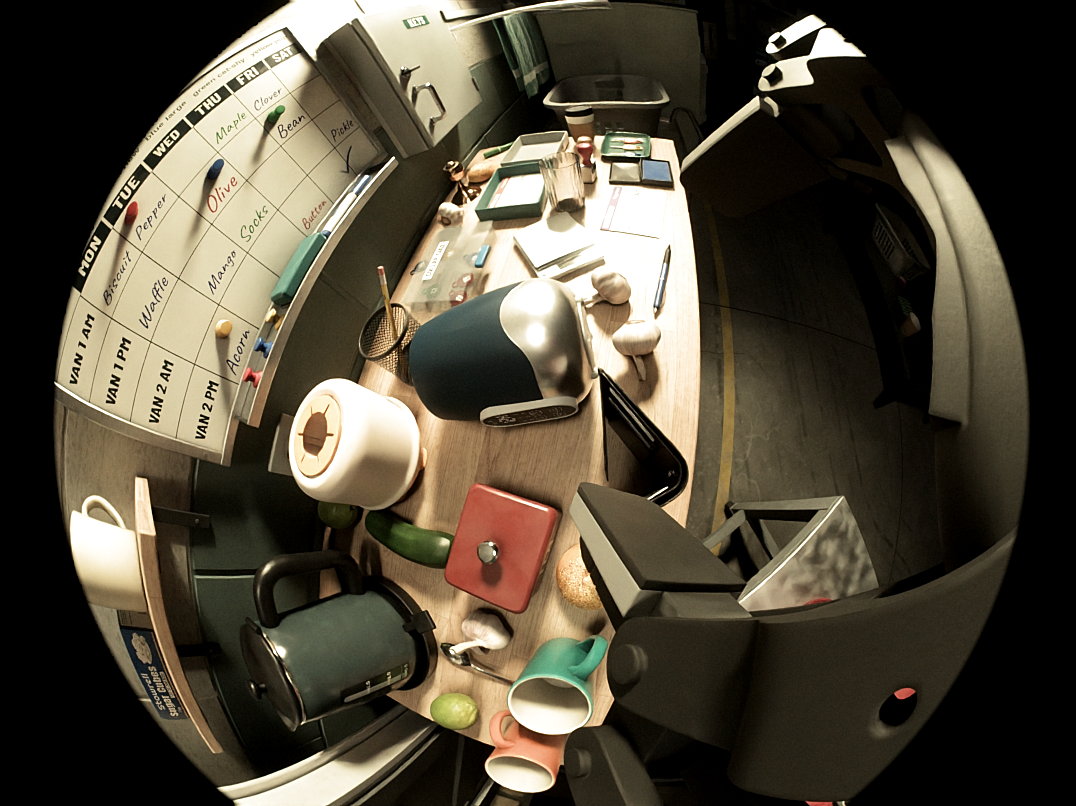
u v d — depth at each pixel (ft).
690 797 1.801
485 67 1.514
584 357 0.859
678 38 1.255
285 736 0.601
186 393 0.546
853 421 3.090
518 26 0.973
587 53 1.941
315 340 1.184
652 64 1.888
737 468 3.485
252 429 0.905
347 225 0.948
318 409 0.913
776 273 3.977
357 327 1.437
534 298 0.804
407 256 1.675
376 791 0.450
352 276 1.309
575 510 0.206
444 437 1.276
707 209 4.625
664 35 1.282
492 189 1.635
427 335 0.911
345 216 0.919
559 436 1.164
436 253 1.448
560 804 2.300
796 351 3.609
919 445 2.450
